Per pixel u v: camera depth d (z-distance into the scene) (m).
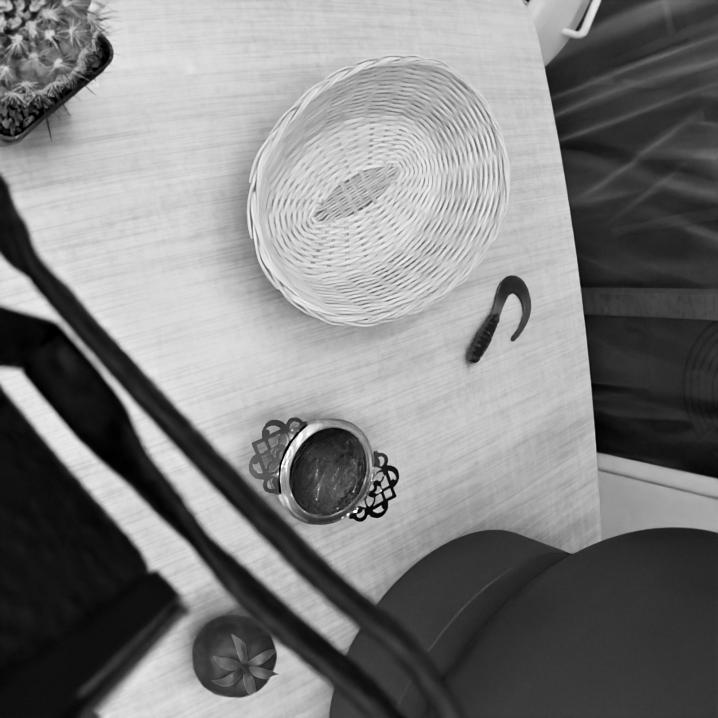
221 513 0.410
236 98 0.391
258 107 0.400
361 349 0.462
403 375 0.485
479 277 0.522
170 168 0.372
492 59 0.514
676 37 1.383
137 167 0.360
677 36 1.379
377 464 0.449
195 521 0.079
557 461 0.602
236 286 0.404
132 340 0.369
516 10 0.528
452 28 0.486
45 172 0.330
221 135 0.388
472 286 0.518
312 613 0.457
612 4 1.826
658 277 1.865
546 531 0.603
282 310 0.424
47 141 0.328
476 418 0.533
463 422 0.525
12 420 0.075
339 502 0.440
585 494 0.635
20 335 0.079
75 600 0.057
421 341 0.492
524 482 0.576
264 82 0.400
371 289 0.429
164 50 0.360
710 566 0.329
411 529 0.503
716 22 1.282
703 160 2.207
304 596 0.452
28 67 0.233
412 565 0.508
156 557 0.387
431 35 0.475
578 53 1.727
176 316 0.383
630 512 0.838
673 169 2.068
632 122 1.903
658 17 1.997
